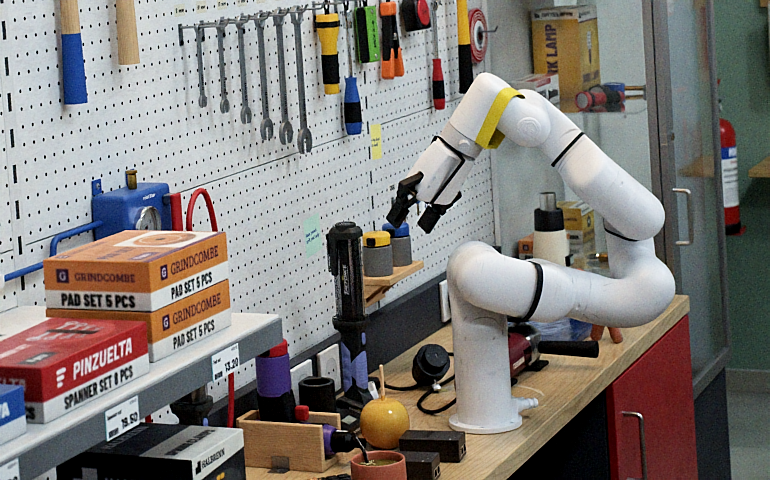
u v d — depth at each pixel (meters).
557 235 4.116
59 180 2.732
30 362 2.023
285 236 3.404
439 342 3.887
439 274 4.082
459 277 3.145
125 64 2.856
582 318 3.239
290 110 3.438
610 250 3.340
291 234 3.427
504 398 3.224
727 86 6.675
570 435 3.684
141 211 2.804
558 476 3.703
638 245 3.331
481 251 3.157
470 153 3.208
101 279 2.263
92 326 2.181
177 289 2.291
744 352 6.737
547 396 3.419
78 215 2.776
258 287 3.301
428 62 4.069
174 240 2.369
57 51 2.737
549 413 3.307
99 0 2.846
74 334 2.145
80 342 2.102
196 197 2.974
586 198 3.221
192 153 3.097
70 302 2.285
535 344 3.610
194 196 2.972
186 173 3.076
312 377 3.292
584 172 3.213
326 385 3.237
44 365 2.005
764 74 6.616
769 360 6.701
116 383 2.127
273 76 3.379
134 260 2.249
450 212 4.162
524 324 3.631
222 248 2.399
